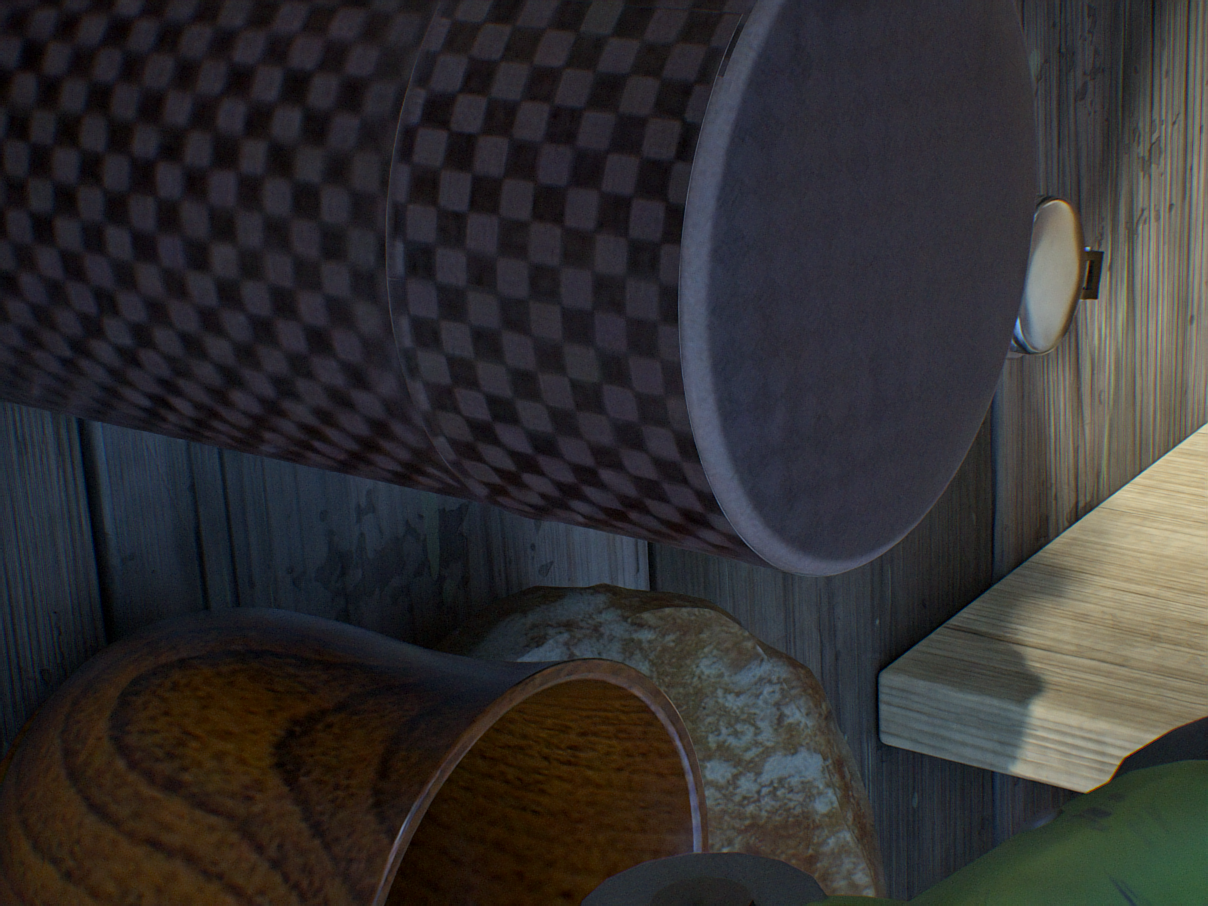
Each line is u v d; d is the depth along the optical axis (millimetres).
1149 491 781
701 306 299
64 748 414
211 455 469
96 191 345
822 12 306
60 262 353
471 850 460
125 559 456
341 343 330
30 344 367
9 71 353
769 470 314
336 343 331
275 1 334
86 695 420
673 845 442
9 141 352
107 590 457
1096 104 732
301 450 356
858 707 679
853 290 320
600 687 416
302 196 326
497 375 318
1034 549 747
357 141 322
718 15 301
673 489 314
